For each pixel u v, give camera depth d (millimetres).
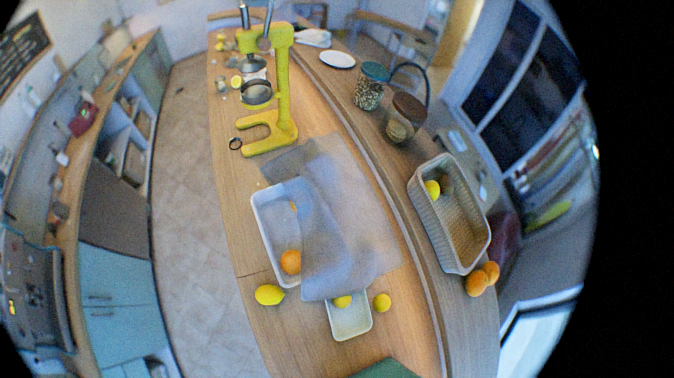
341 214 570
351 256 485
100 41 1136
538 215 751
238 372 900
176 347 955
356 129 549
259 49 376
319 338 402
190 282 1241
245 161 670
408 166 475
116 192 1026
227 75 947
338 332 401
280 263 495
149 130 1862
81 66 908
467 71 1514
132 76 1511
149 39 1723
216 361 936
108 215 877
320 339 400
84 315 362
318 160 588
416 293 433
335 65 689
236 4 2333
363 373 311
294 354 380
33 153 420
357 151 681
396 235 530
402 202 426
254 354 987
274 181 628
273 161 665
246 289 475
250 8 1332
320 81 673
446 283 314
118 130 1367
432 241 362
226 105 818
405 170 469
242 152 664
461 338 221
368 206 579
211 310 1145
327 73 681
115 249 848
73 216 555
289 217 573
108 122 1229
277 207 589
